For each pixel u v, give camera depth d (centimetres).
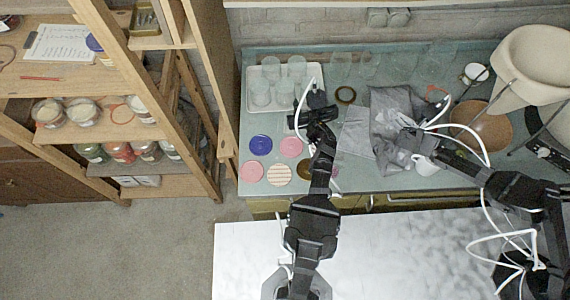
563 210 105.0
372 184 112.5
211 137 191.9
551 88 77.2
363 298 94.0
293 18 123.0
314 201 66.4
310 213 63.0
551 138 111.7
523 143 108.9
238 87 144.6
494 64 86.0
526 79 78.5
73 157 155.0
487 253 99.3
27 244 190.1
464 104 116.2
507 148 118.2
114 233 192.5
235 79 136.3
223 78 109.0
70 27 107.7
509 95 88.9
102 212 198.0
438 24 128.3
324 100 87.0
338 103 126.9
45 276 182.5
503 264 89.7
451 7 121.4
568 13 126.5
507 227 102.6
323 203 66.2
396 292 94.7
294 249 57.7
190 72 140.5
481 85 130.3
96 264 185.0
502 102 93.8
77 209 198.9
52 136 124.6
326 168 76.7
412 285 95.4
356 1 84.8
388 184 112.5
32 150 128.0
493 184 76.5
